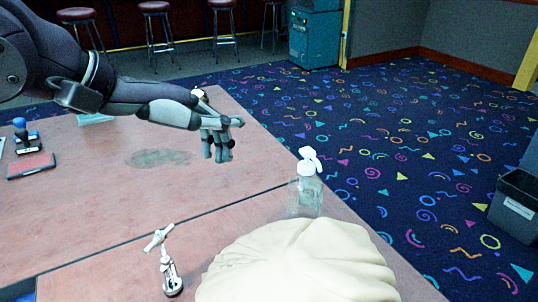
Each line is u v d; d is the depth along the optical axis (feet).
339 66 14.255
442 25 14.413
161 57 14.994
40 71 0.874
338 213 2.530
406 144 8.967
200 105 1.289
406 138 9.237
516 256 5.836
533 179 6.188
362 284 1.278
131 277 2.027
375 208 6.830
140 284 1.988
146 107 1.127
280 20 17.421
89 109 0.799
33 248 2.204
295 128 9.614
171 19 14.646
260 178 2.881
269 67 14.018
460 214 6.709
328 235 1.494
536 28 11.446
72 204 2.565
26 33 0.718
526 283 5.381
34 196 2.637
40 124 3.630
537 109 10.976
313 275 1.289
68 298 1.906
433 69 14.195
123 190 2.716
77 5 12.668
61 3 12.393
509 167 8.130
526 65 11.998
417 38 15.372
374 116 10.340
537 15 11.326
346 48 13.543
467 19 13.402
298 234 1.546
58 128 3.561
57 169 2.943
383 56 14.732
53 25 0.924
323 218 1.595
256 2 16.293
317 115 10.331
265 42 17.309
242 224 2.419
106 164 3.018
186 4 14.670
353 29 13.124
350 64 13.927
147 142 3.347
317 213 2.269
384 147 8.822
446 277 5.449
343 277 1.291
